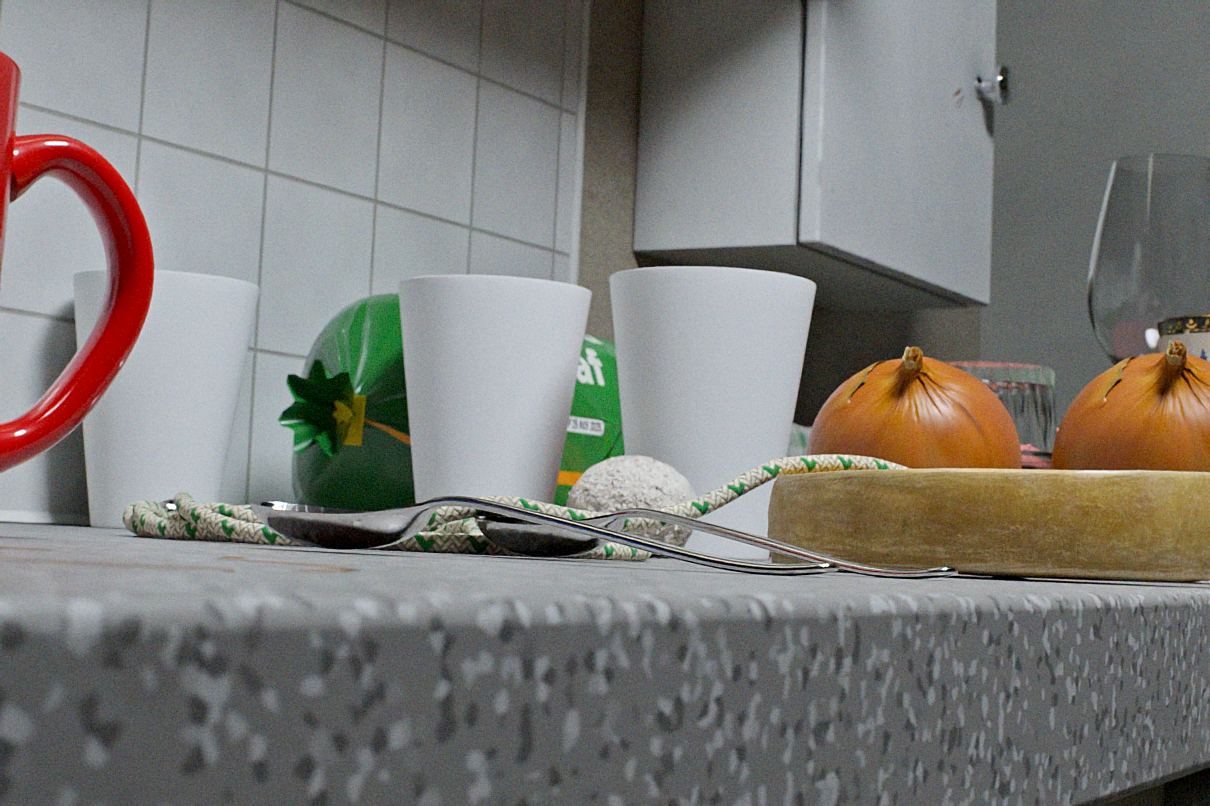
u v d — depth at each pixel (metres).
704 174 1.417
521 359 0.869
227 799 0.150
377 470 0.952
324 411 0.946
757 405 0.814
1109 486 0.485
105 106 0.974
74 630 0.137
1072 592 0.345
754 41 1.404
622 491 0.703
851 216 1.416
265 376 1.080
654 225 1.435
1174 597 0.397
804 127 1.379
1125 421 0.596
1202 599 0.417
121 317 0.415
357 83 1.149
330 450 0.924
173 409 0.903
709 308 0.807
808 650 0.241
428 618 0.174
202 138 1.035
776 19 1.396
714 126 1.416
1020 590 0.345
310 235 1.113
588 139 1.391
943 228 1.575
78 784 0.137
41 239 0.938
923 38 1.538
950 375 0.658
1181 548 0.490
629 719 0.204
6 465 0.397
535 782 0.188
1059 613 0.328
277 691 0.156
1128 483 0.486
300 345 1.106
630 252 1.442
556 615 0.192
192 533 0.536
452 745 0.176
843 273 1.507
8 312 0.920
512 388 0.869
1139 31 2.018
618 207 1.427
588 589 0.223
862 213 1.433
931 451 0.640
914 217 1.521
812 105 1.377
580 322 0.893
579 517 0.526
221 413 0.921
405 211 1.190
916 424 0.643
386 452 0.948
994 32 1.682
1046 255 2.052
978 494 0.488
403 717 0.170
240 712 0.152
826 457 0.575
